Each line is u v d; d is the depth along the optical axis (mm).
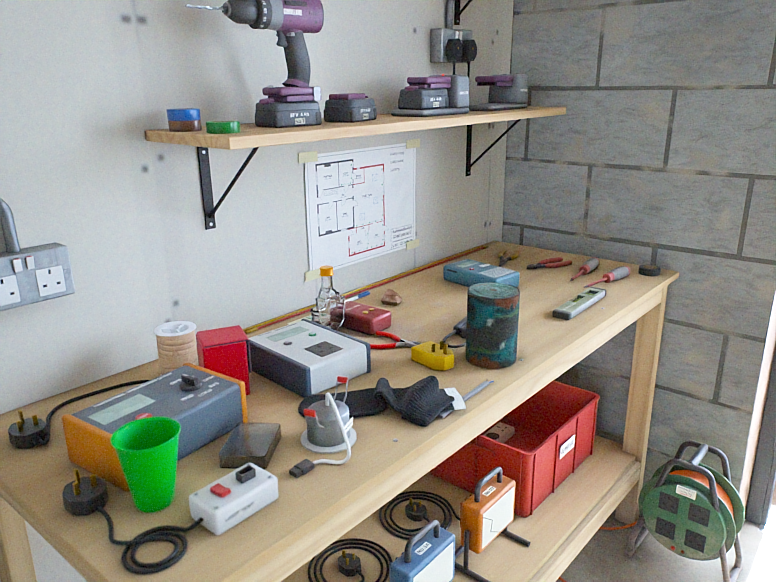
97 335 1219
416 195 1872
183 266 1330
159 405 974
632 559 1964
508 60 2099
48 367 1163
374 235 1760
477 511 1496
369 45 1610
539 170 2136
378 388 1105
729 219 1803
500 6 2006
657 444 2102
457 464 1856
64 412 1113
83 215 1156
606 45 1902
